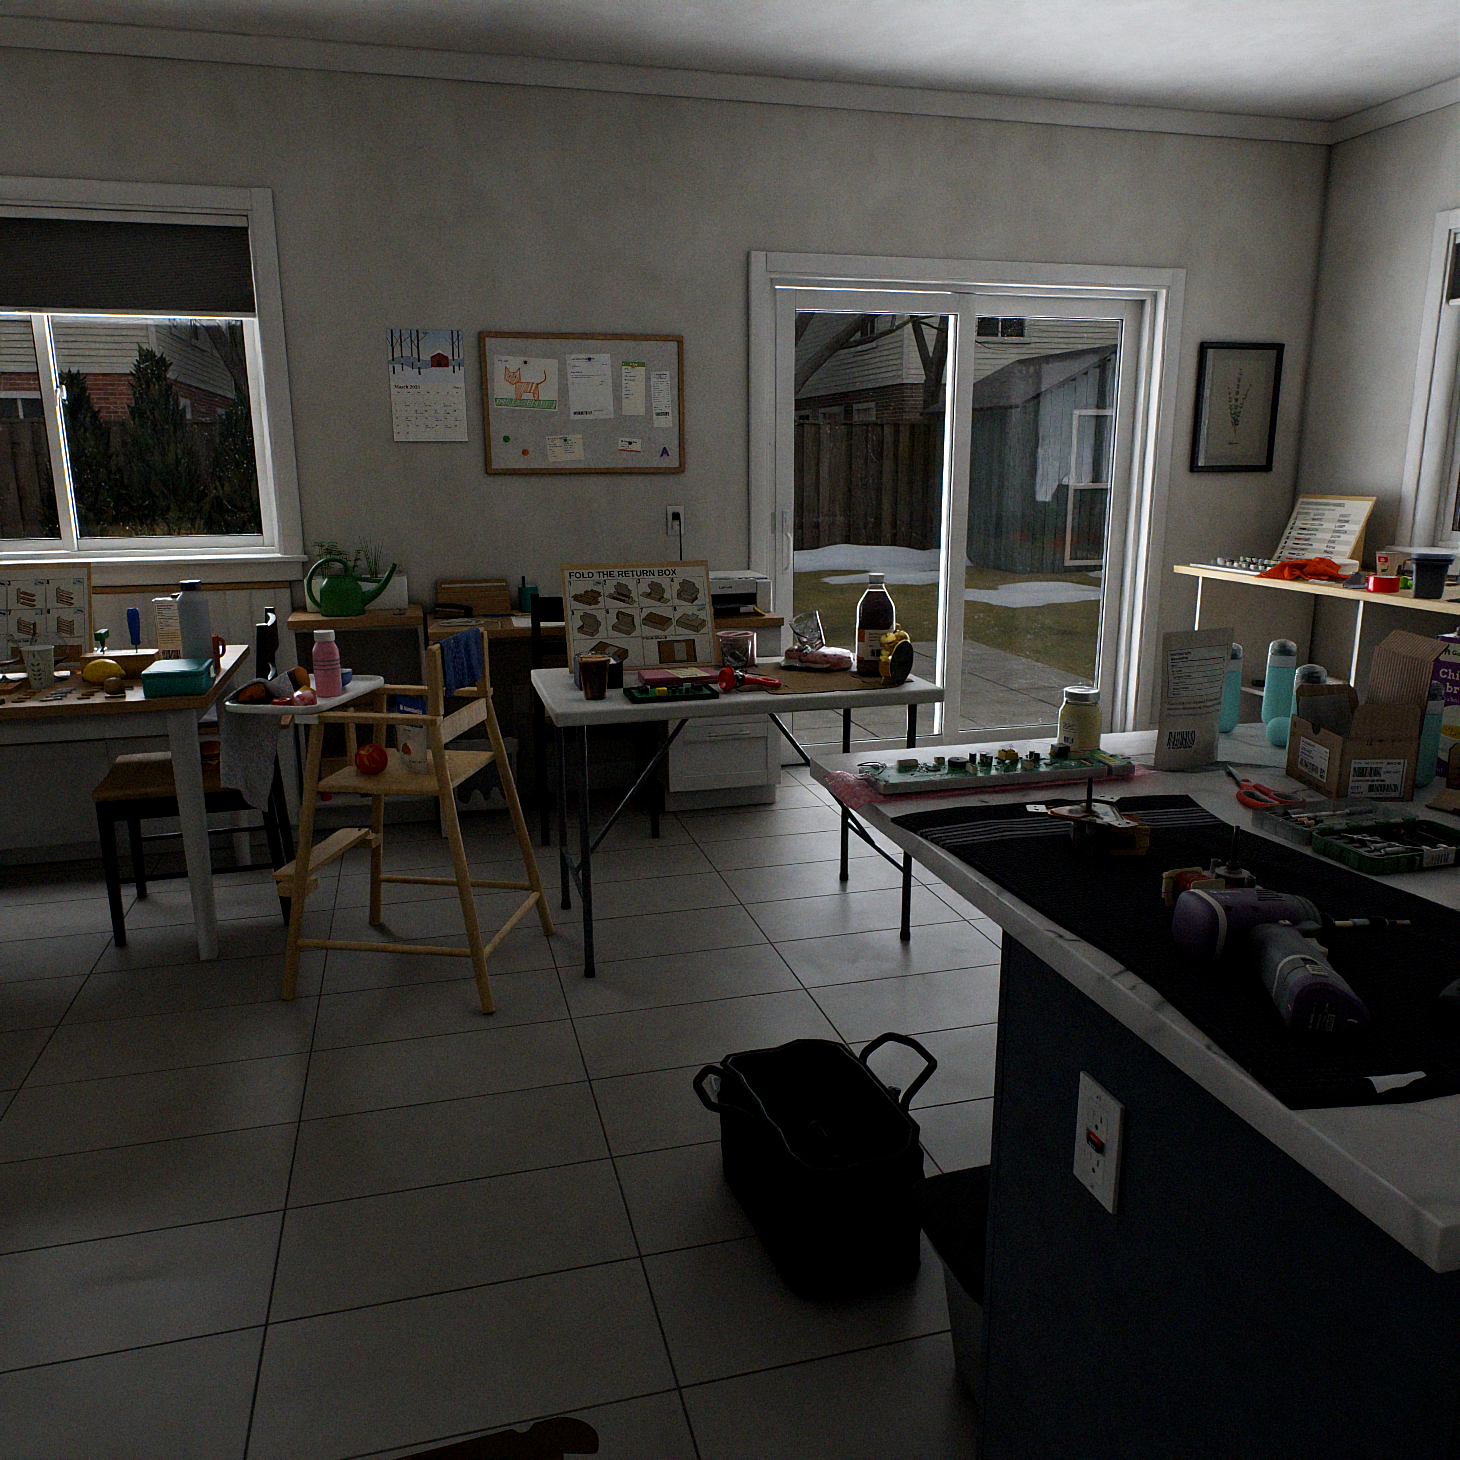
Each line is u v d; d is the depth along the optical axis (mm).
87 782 3966
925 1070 2060
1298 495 5438
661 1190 2209
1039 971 1236
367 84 4095
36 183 3893
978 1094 2534
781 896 3677
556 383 4478
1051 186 4824
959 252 4784
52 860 4027
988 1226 1396
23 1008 2954
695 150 4429
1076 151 4818
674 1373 1770
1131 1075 1082
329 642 3019
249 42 3938
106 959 3241
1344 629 5221
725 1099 2189
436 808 4616
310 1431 1667
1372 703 1576
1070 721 1723
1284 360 5289
